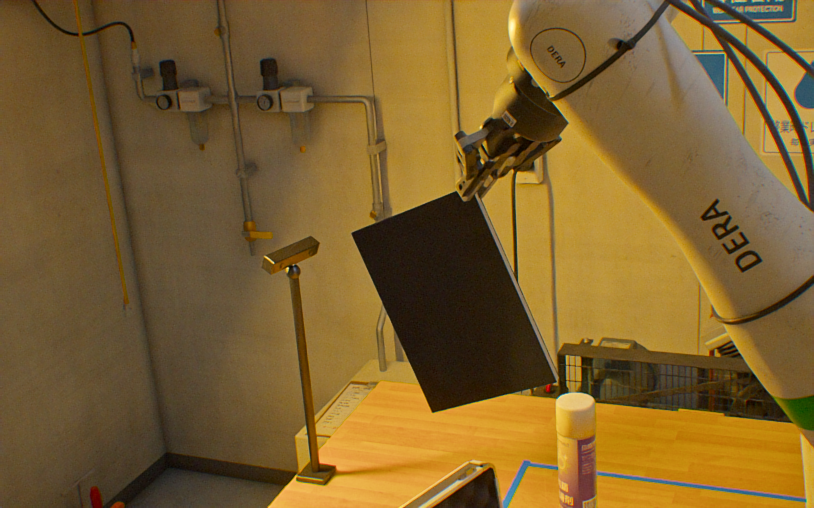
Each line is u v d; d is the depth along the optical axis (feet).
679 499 6.372
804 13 8.394
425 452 7.131
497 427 7.372
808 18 8.395
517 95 3.334
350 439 7.380
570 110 2.713
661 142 2.641
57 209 10.638
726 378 9.655
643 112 2.619
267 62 10.076
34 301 10.417
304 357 6.662
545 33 2.607
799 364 2.744
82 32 10.821
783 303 2.694
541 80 2.719
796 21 8.435
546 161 9.610
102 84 11.150
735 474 6.577
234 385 11.858
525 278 10.067
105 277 11.379
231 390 11.898
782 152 2.899
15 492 10.333
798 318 2.703
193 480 12.319
